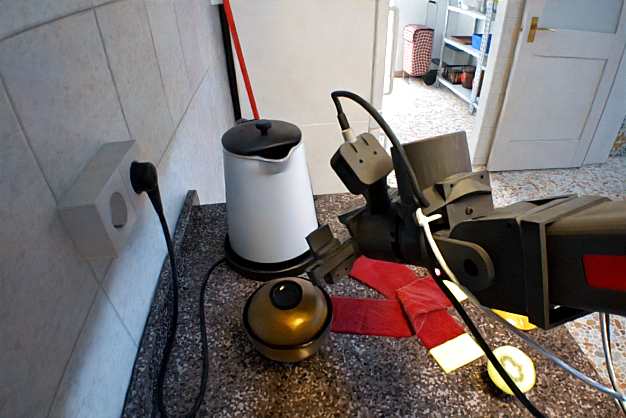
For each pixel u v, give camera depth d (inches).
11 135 9.73
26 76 10.45
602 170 103.21
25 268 9.98
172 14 27.93
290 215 20.92
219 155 45.16
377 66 59.56
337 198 30.19
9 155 9.62
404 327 19.61
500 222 7.99
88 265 13.67
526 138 97.40
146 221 20.17
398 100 152.95
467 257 8.97
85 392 12.23
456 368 17.59
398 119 135.65
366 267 23.16
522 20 79.02
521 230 7.57
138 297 18.09
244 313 17.63
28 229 10.30
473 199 10.46
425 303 20.31
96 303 13.95
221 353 18.61
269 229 20.95
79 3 13.72
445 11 165.51
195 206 28.10
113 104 16.93
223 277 23.06
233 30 47.54
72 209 11.92
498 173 102.01
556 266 7.02
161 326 18.63
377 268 23.22
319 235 14.38
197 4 37.74
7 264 9.22
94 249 13.06
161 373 17.35
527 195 92.63
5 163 9.43
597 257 6.15
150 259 20.24
